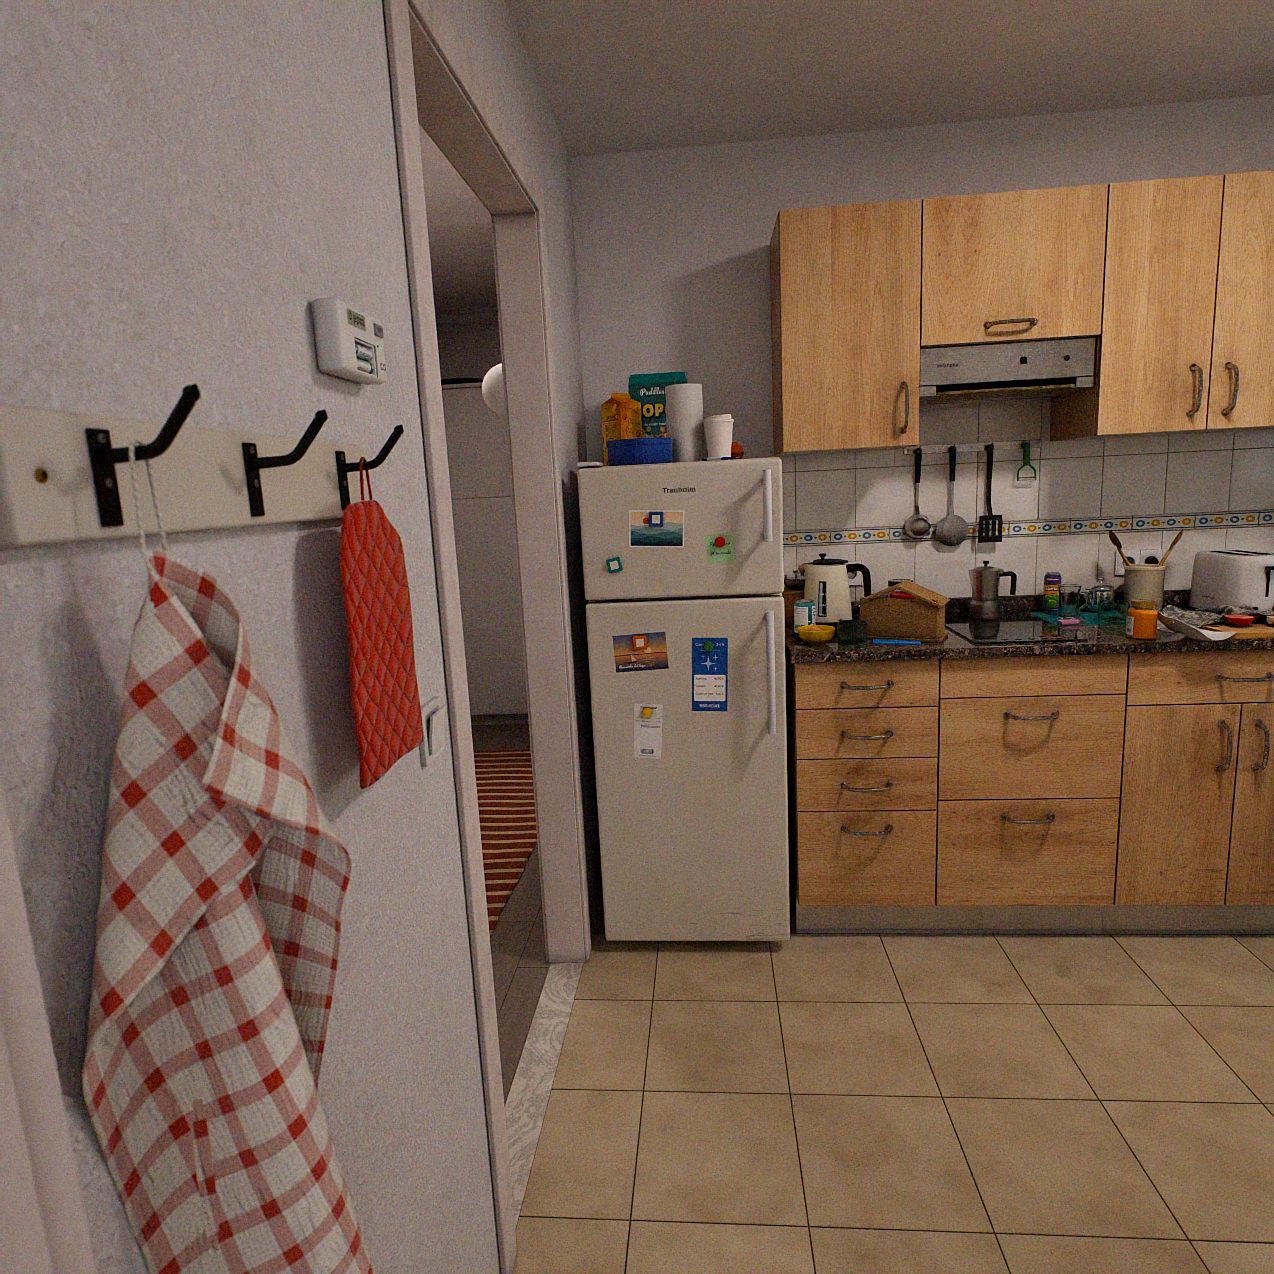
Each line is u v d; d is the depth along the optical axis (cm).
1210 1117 171.7
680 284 267.9
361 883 92.1
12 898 39.5
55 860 49.6
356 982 90.0
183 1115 57.6
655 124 243.1
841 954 237.0
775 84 222.3
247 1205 58.5
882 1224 150.9
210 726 54.3
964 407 266.5
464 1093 125.9
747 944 244.6
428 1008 111.8
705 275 266.7
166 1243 57.2
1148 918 239.1
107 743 54.2
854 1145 169.1
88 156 54.3
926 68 217.7
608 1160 168.4
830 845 237.4
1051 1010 208.0
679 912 238.6
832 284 233.3
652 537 219.6
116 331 56.3
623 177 263.6
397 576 92.6
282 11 80.8
